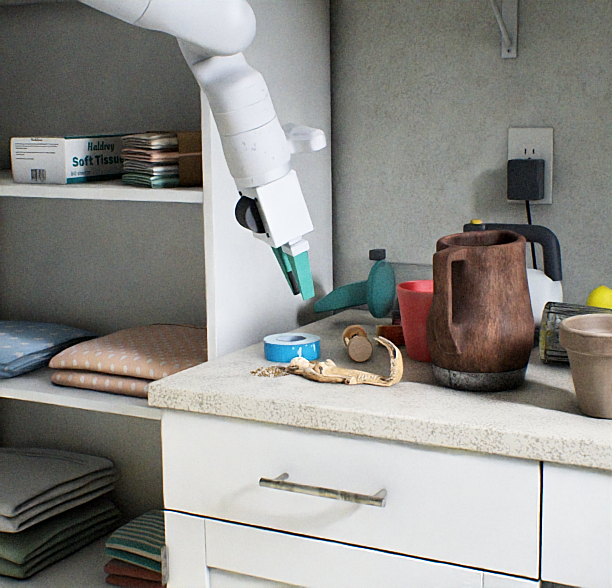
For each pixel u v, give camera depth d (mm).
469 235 1443
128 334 1913
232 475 1409
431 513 1285
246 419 1384
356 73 1879
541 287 1601
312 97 1838
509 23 1740
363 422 1303
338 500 1341
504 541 1247
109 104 2105
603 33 1680
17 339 2026
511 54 1745
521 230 1623
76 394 1799
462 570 1277
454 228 1836
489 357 1359
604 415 1249
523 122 1757
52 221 2210
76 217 2181
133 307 2146
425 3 1805
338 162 1918
